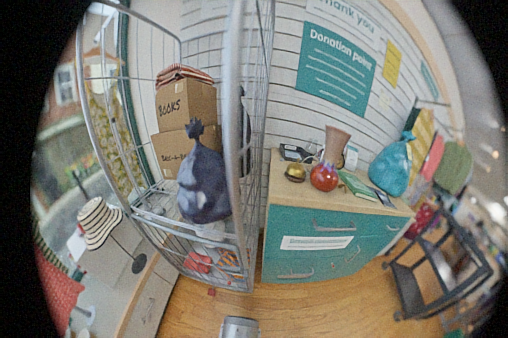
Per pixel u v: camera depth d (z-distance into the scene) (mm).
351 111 544
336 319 605
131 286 242
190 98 290
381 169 467
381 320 491
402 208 361
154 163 752
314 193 313
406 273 642
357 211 310
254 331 404
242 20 55
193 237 280
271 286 826
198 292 653
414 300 388
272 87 518
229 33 60
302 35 327
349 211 309
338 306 687
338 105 544
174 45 277
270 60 405
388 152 419
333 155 264
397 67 270
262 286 817
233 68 84
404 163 343
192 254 710
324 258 526
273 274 643
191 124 230
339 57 368
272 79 491
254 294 755
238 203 195
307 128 651
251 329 399
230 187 174
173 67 207
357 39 273
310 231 381
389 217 360
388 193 456
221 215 283
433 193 863
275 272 620
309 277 731
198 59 373
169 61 329
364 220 359
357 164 766
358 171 704
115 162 295
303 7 226
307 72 451
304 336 531
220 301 656
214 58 390
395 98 407
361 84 430
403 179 370
